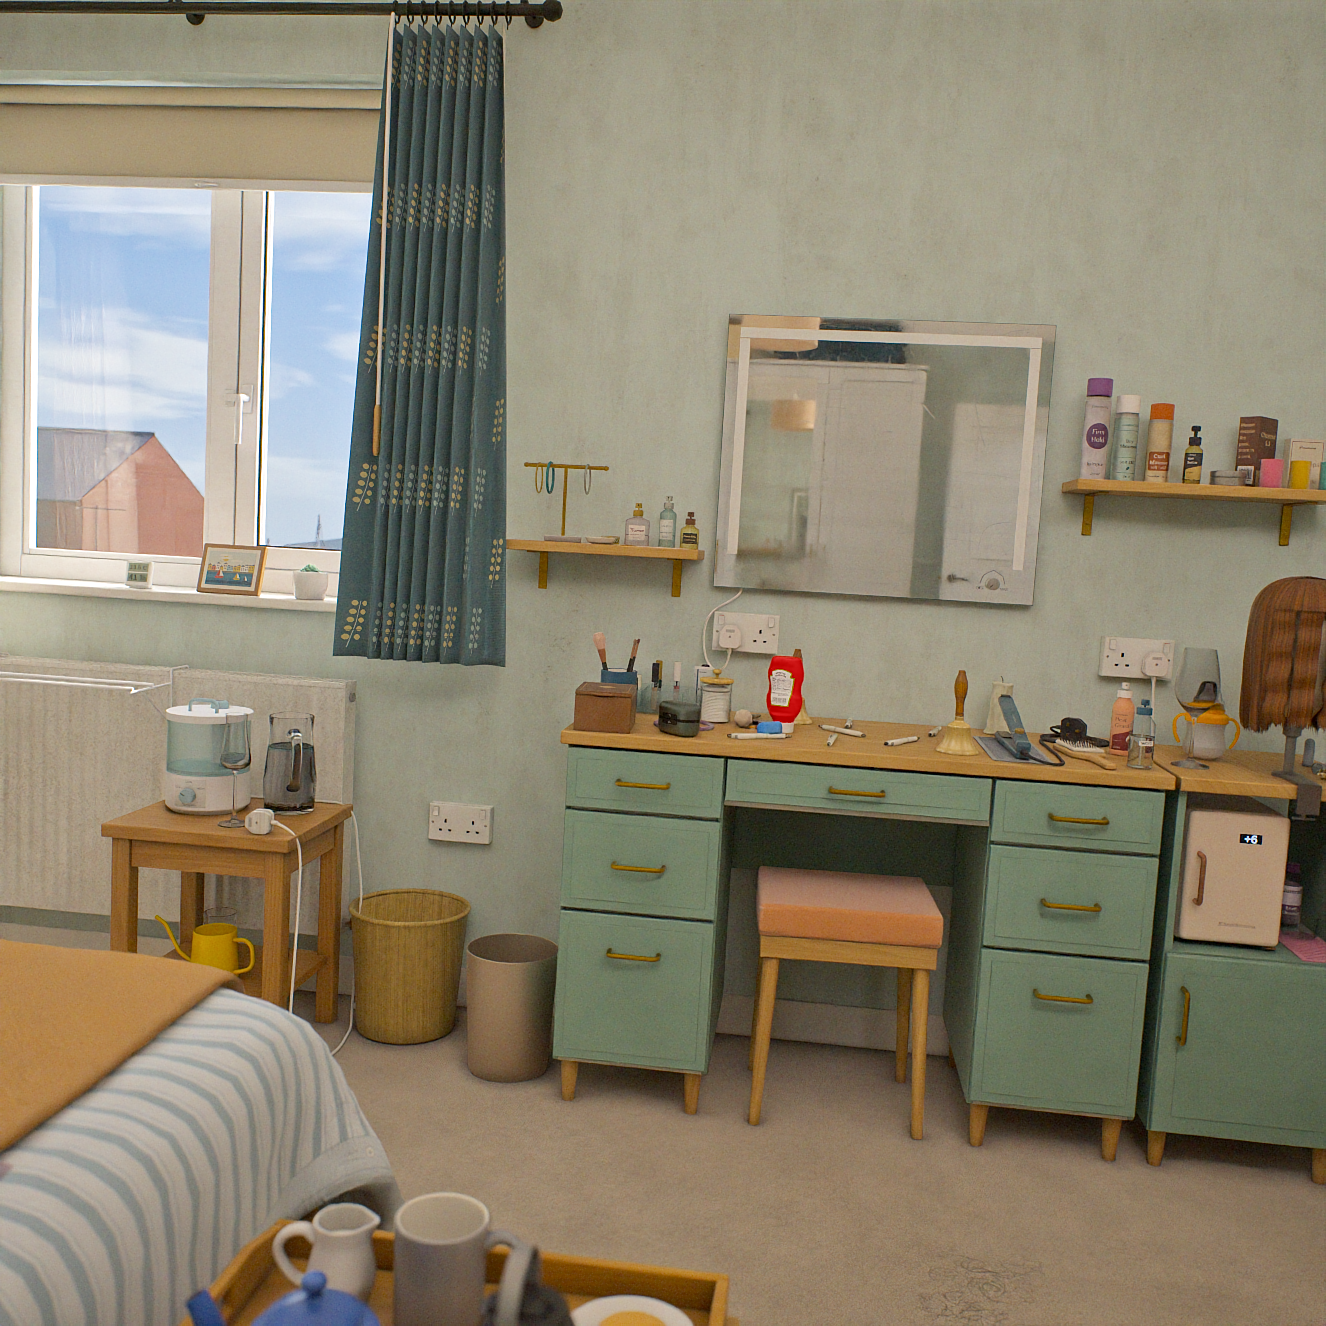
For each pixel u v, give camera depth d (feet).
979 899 7.921
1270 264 8.677
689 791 7.885
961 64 8.815
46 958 4.582
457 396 8.834
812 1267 6.542
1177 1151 8.081
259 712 9.519
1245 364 8.752
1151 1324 6.214
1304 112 8.567
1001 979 7.743
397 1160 7.405
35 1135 3.406
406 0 9.258
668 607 9.402
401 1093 8.284
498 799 9.694
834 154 8.974
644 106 9.110
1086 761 7.892
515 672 9.591
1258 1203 7.471
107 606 9.958
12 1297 2.831
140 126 9.867
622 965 8.037
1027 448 8.870
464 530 9.036
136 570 9.918
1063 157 8.784
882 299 9.019
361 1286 3.487
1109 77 8.702
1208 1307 6.385
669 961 7.996
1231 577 8.885
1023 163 8.821
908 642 9.204
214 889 9.688
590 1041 8.107
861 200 8.978
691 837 7.909
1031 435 8.859
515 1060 8.511
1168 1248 6.919
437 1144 7.625
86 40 9.585
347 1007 9.705
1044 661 9.095
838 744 8.015
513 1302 2.159
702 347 9.206
